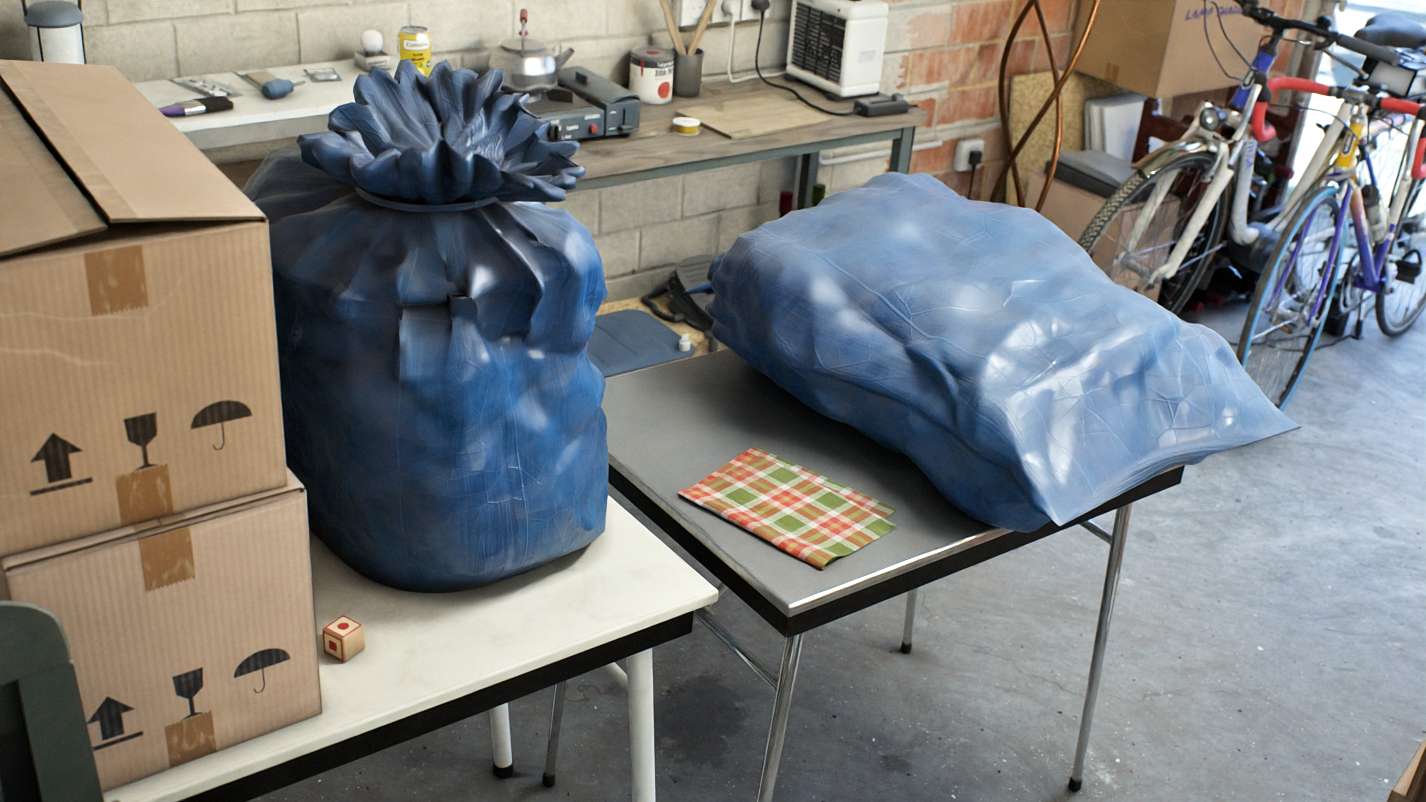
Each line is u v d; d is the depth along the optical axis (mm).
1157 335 1963
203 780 1456
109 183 1287
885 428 1992
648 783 1994
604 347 3482
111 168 1325
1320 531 3382
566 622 1725
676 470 1991
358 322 1566
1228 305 4529
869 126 3462
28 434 1244
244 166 3027
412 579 1737
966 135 4292
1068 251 2126
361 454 1615
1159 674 2863
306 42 3006
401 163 1477
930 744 2635
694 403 2164
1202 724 2738
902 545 1869
